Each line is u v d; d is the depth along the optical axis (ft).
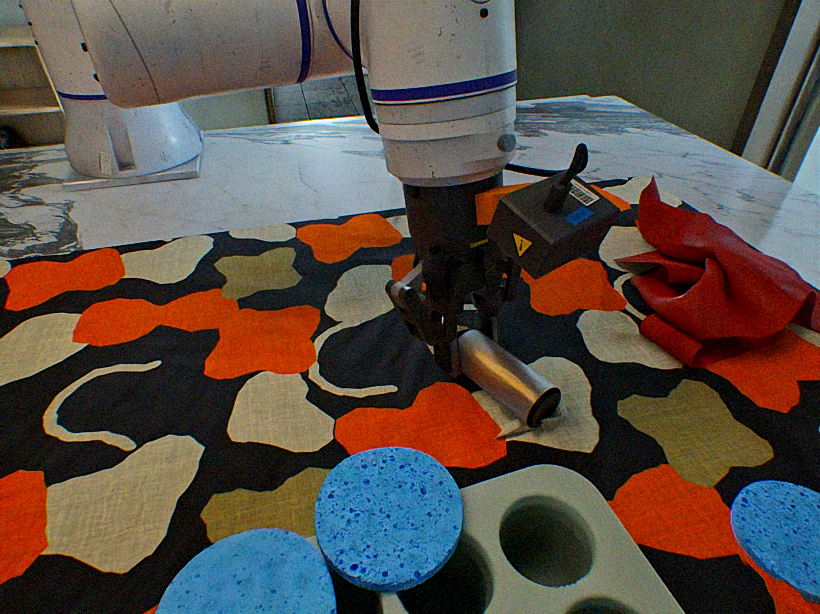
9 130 6.124
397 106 1.077
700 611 1.006
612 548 0.881
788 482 1.228
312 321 1.717
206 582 0.789
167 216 2.316
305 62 1.268
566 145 2.967
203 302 1.804
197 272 1.953
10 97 5.688
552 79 9.494
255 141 3.051
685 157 2.815
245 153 2.903
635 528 1.140
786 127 5.579
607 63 7.842
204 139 3.083
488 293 1.416
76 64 2.278
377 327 1.691
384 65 1.050
